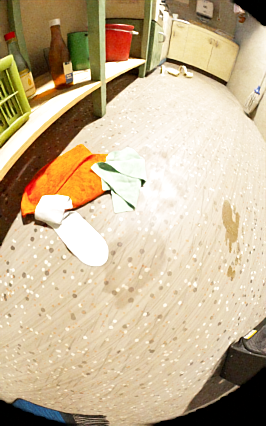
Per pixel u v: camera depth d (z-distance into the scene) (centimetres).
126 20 43.4
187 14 58.1
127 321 22.4
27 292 24.5
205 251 28.8
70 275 27.2
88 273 27.5
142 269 27.8
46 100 32.0
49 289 25.4
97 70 34.3
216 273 25.9
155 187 37.1
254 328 12.7
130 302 24.5
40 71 50.0
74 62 43.7
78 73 44.8
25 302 23.2
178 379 10.7
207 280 25.4
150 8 27.0
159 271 27.5
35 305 23.2
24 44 27.5
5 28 14.8
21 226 31.9
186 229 31.7
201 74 131.6
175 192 36.4
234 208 33.8
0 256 27.8
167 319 22.0
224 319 19.1
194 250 29.2
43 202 30.9
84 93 33.9
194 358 14.5
